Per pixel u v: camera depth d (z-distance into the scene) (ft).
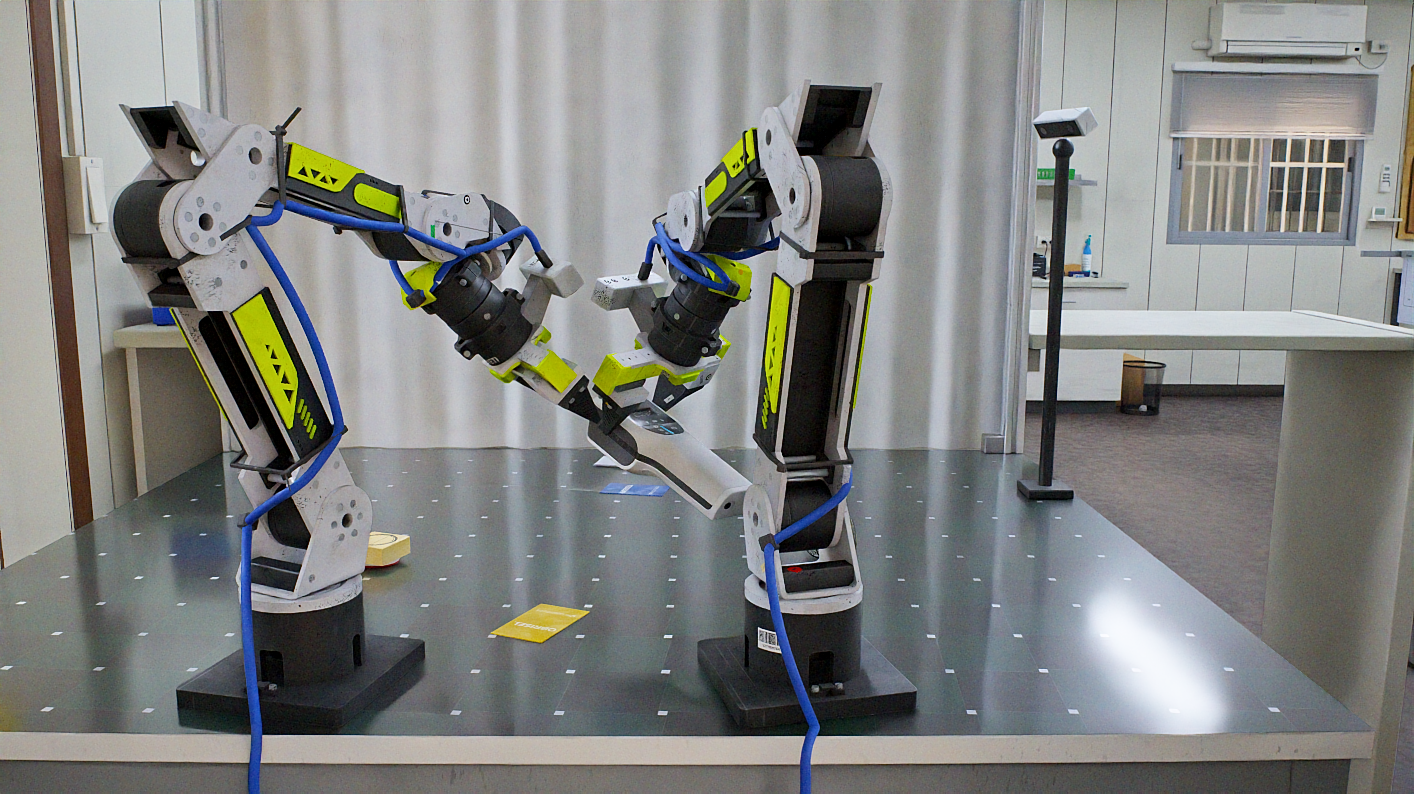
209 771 2.791
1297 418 7.622
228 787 2.799
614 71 5.673
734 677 2.973
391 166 5.711
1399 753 8.241
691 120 5.719
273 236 5.759
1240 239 23.197
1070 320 6.984
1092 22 22.431
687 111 5.713
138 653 3.225
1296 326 6.727
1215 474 16.866
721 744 2.757
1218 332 6.380
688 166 5.759
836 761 2.768
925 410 6.002
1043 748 2.769
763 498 2.955
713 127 5.690
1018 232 5.682
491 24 5.634
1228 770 2.821
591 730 2.781
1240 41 21.905
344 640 2.951
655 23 5.615
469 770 2.797
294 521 2.942
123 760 2.749
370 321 5.863
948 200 5.784
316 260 5.809
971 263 5.847
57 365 5.802
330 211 3.101
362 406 5.949
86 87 6.046
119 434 6.428
